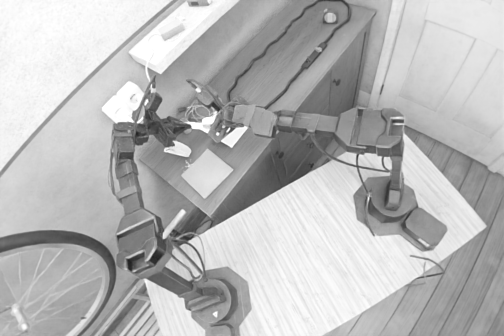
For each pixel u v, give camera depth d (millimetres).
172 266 921
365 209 805
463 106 1359
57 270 1049
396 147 513
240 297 820
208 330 755
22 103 666
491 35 954
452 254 1388
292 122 590
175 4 885
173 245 561
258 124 614
